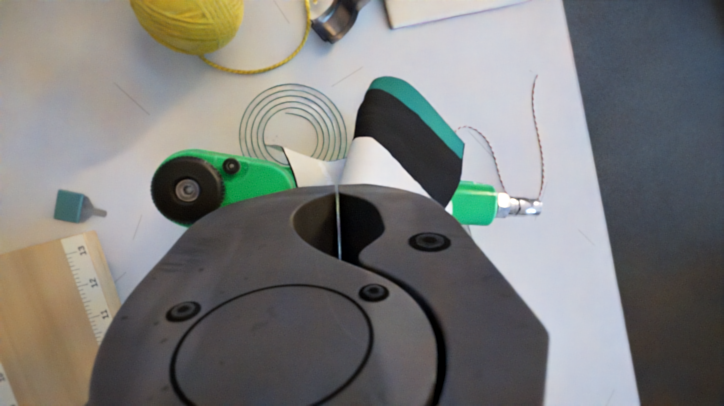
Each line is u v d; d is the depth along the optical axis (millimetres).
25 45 286
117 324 55
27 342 286
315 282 64
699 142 1143
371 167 173
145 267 308
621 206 1140
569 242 337
